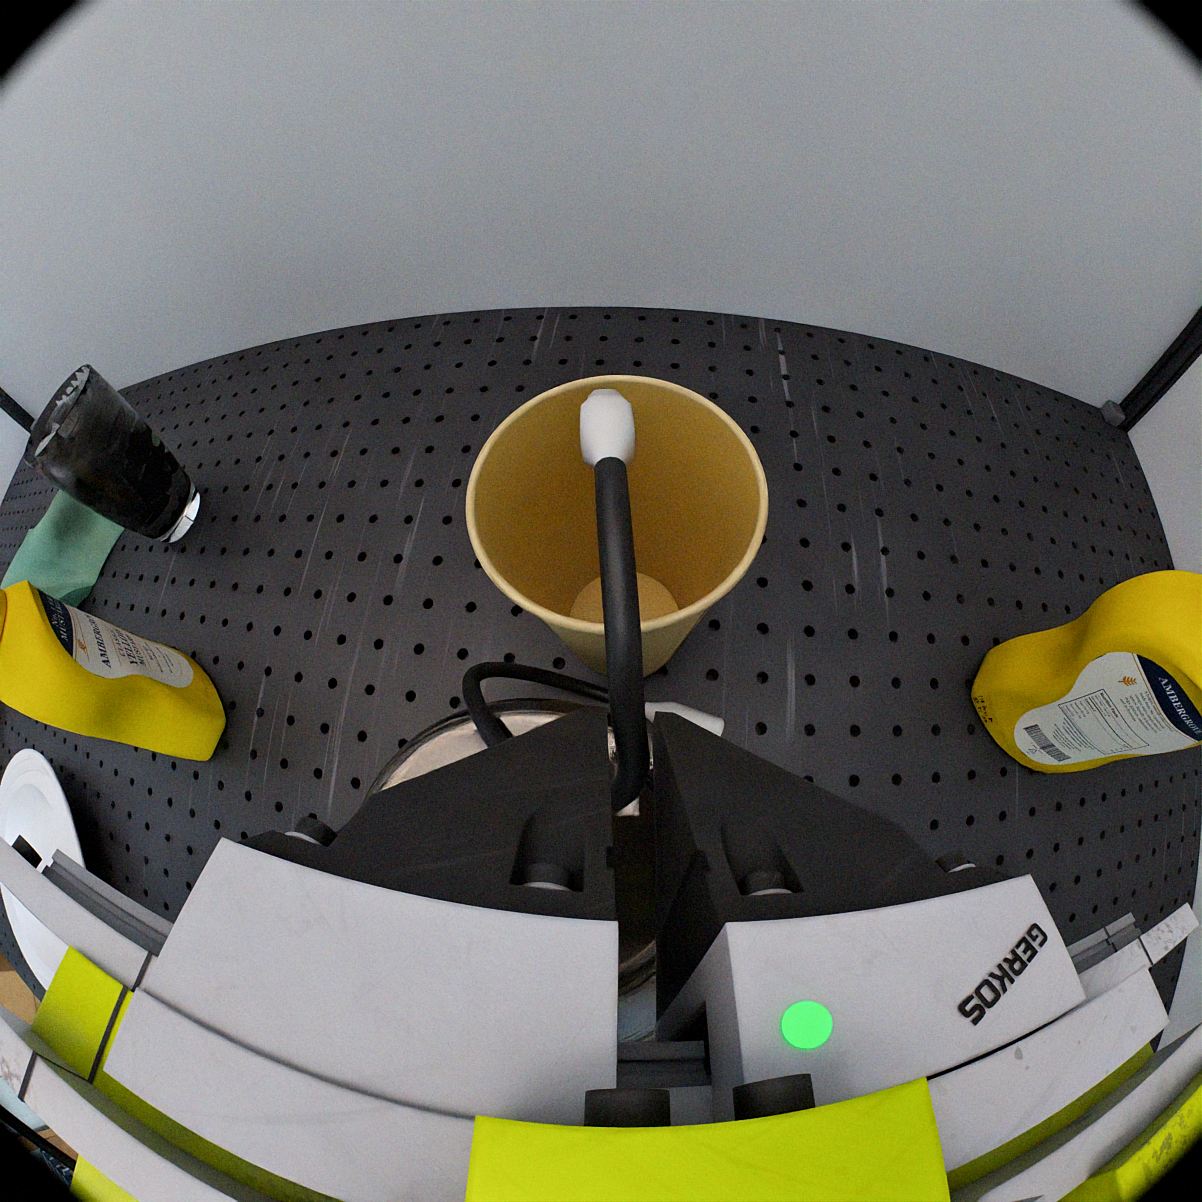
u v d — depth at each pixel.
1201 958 0.114
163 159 0.162
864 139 0.184
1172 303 0.171
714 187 0.241
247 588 0.281
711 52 0.153
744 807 0.067
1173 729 0.112
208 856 0.221
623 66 0.167
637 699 0.093
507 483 0.161
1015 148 0.145
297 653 0.264
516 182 0.247
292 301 0.329
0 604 0.106
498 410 0.315
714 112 0.190
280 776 0.239
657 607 0.255
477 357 0.335
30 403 0.368
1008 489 0.281
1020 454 0.291
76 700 0.137
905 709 0.237
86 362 0.335
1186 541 0.234
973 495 0.280
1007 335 0.285
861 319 0.319
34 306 0.227
